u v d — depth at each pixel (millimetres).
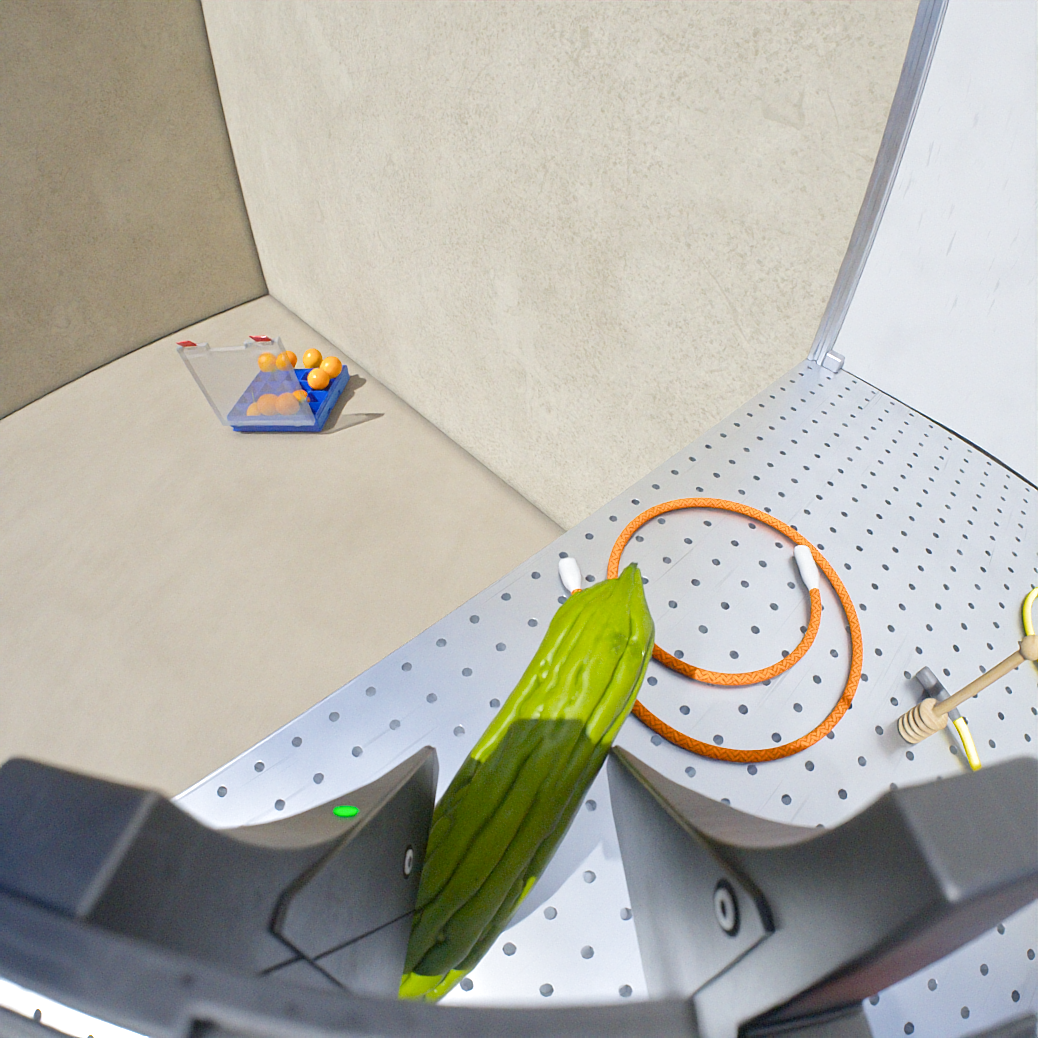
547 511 1323
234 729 926
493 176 845
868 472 408
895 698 266
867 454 425
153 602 1123
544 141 719
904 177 371
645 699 274
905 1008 151
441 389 1433
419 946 106
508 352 1102
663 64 512
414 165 991
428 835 119
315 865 57
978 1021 139
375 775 243
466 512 1348
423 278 1206
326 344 1976
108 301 1828
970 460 427
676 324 735
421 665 287
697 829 70
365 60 904
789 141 465
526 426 1198
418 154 961
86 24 1130
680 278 686
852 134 410
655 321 763
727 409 744
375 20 809
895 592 320
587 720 127
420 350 1411
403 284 1295
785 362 628
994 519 370
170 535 1275
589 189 713
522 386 1128
